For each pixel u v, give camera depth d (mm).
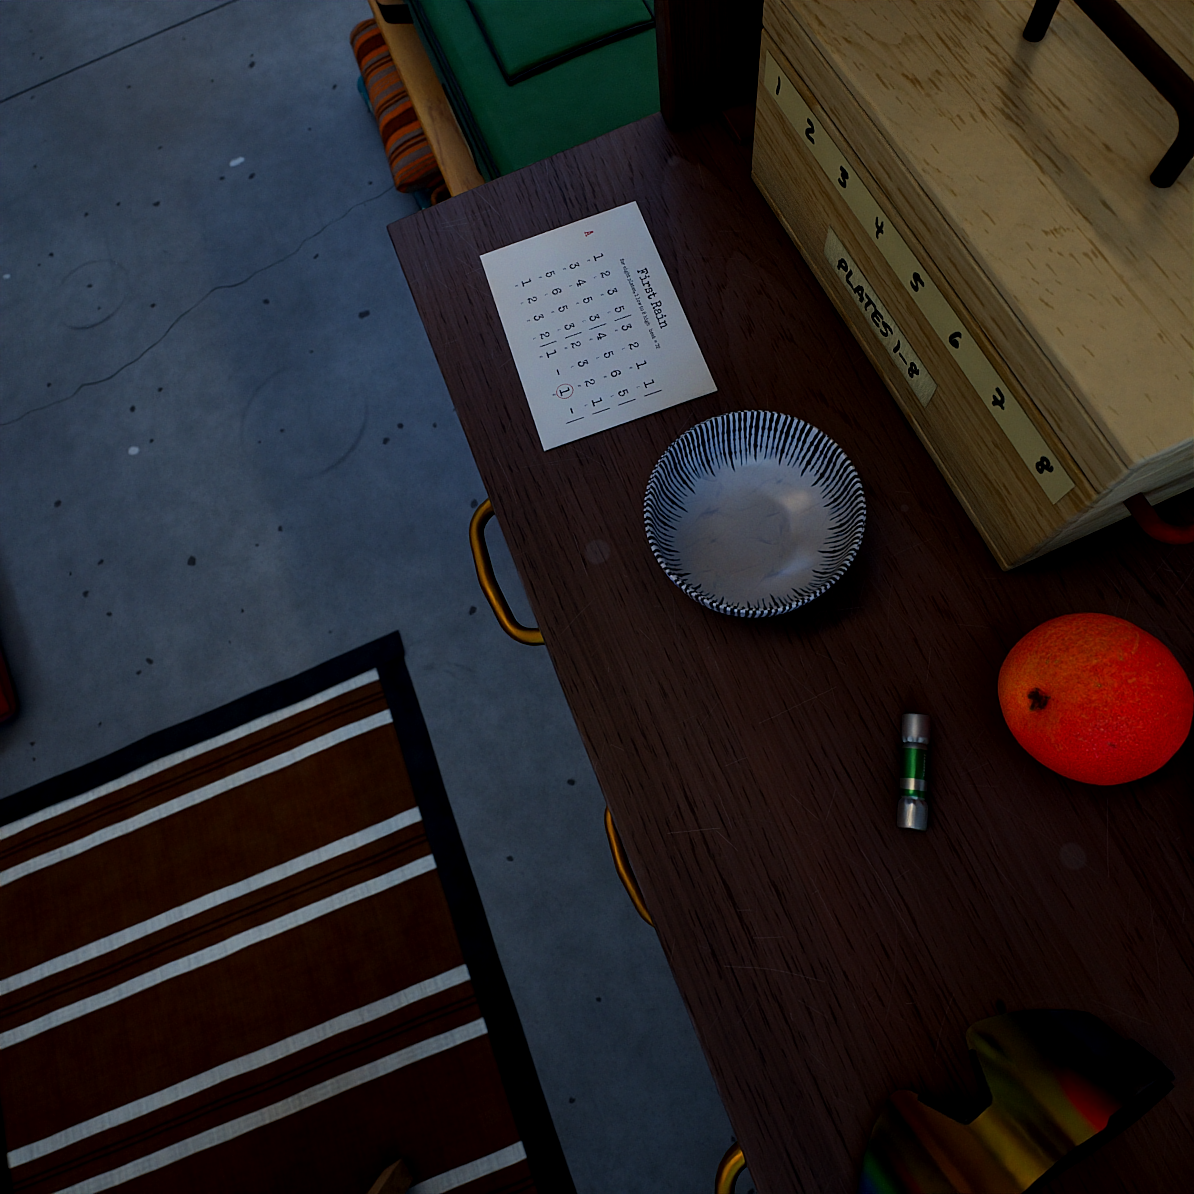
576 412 438
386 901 1140
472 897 1132
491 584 507
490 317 466
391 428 1384
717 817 367
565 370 447
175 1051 1113
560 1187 1010
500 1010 1081
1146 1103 295
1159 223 289
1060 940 335
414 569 1298
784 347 436
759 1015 340
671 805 371
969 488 380
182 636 1313
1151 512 321
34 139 1727
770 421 381
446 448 1358
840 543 377
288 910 1153
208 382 1464
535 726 1196
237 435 1420
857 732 370
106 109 1726
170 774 1238
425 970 1105
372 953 1121
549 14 813
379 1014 1095
